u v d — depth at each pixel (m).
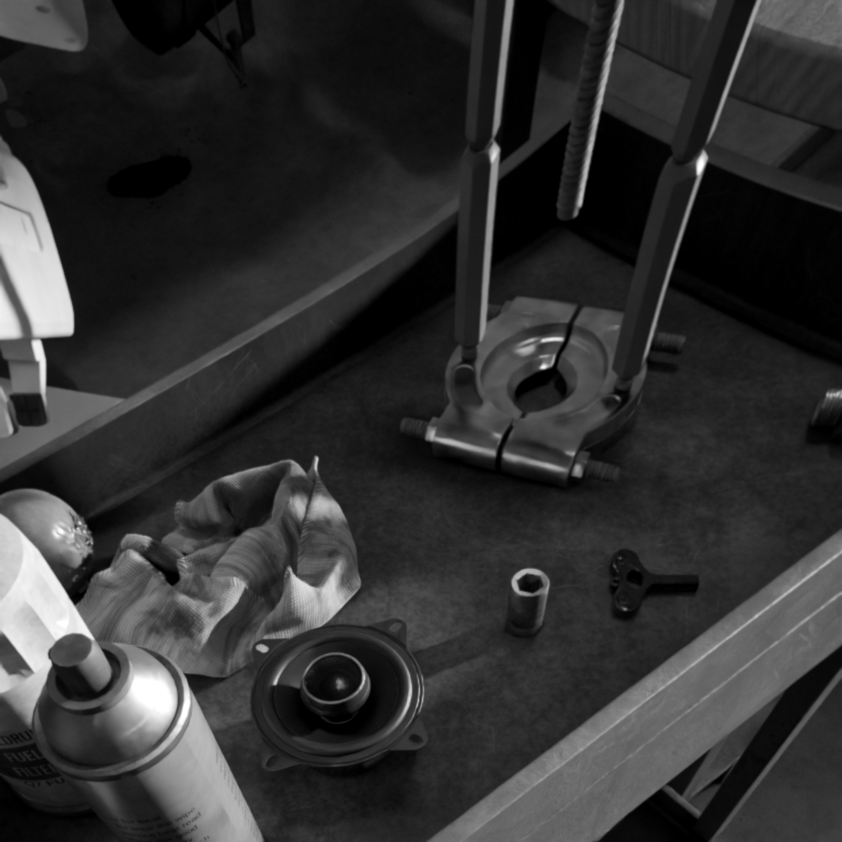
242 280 2.108
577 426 0.559
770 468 0.559
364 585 0.551
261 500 0.552
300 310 0.600
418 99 2.331
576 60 2.282
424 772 0.480
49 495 0.532
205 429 0.619
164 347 2.020
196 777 0.340
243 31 1.828
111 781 0.311
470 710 0.496
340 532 0.532
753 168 0.596
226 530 0.576
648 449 0.580
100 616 0.503
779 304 0.611
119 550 0.529
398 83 2.367
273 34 2.508
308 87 2.411
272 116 2.383
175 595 0.494
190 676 0.531
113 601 0.501
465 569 0.548
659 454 0.576
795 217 0.583
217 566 0.516
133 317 2.085
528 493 0.573
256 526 0.562
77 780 0.315
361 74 2.403
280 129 2.358
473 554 0.553
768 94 0.613
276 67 2.458
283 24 2.518
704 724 0.545
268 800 0.482
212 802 0.363
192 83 2.469
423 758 0.484
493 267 0.687
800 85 0.600
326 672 0.443
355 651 0.470
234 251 2.164
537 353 0.611
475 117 0.485
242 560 0.514
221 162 2.328
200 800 0.353
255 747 0.500
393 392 0.637
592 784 0.478
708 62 0.439
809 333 0.605
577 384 0.591
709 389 0.599
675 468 0.569
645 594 0.516
